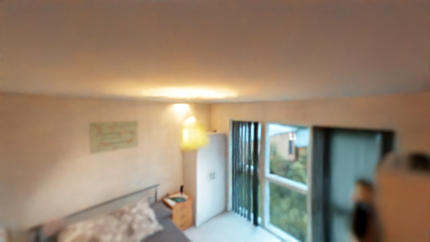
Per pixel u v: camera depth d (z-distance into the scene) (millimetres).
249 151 3322
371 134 2104
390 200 1289
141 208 2623
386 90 1516
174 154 3482
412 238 1247
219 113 3889
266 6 258
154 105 3144
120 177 2847
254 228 3307
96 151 2597
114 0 251
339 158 2322
